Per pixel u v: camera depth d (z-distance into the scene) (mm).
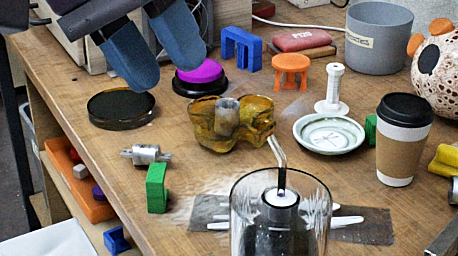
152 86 491
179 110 933
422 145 736
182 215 724
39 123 1471
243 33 1042
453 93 837
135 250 1209
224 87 976
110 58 474
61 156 1480
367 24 990
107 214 1278
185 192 762
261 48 1032
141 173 795
